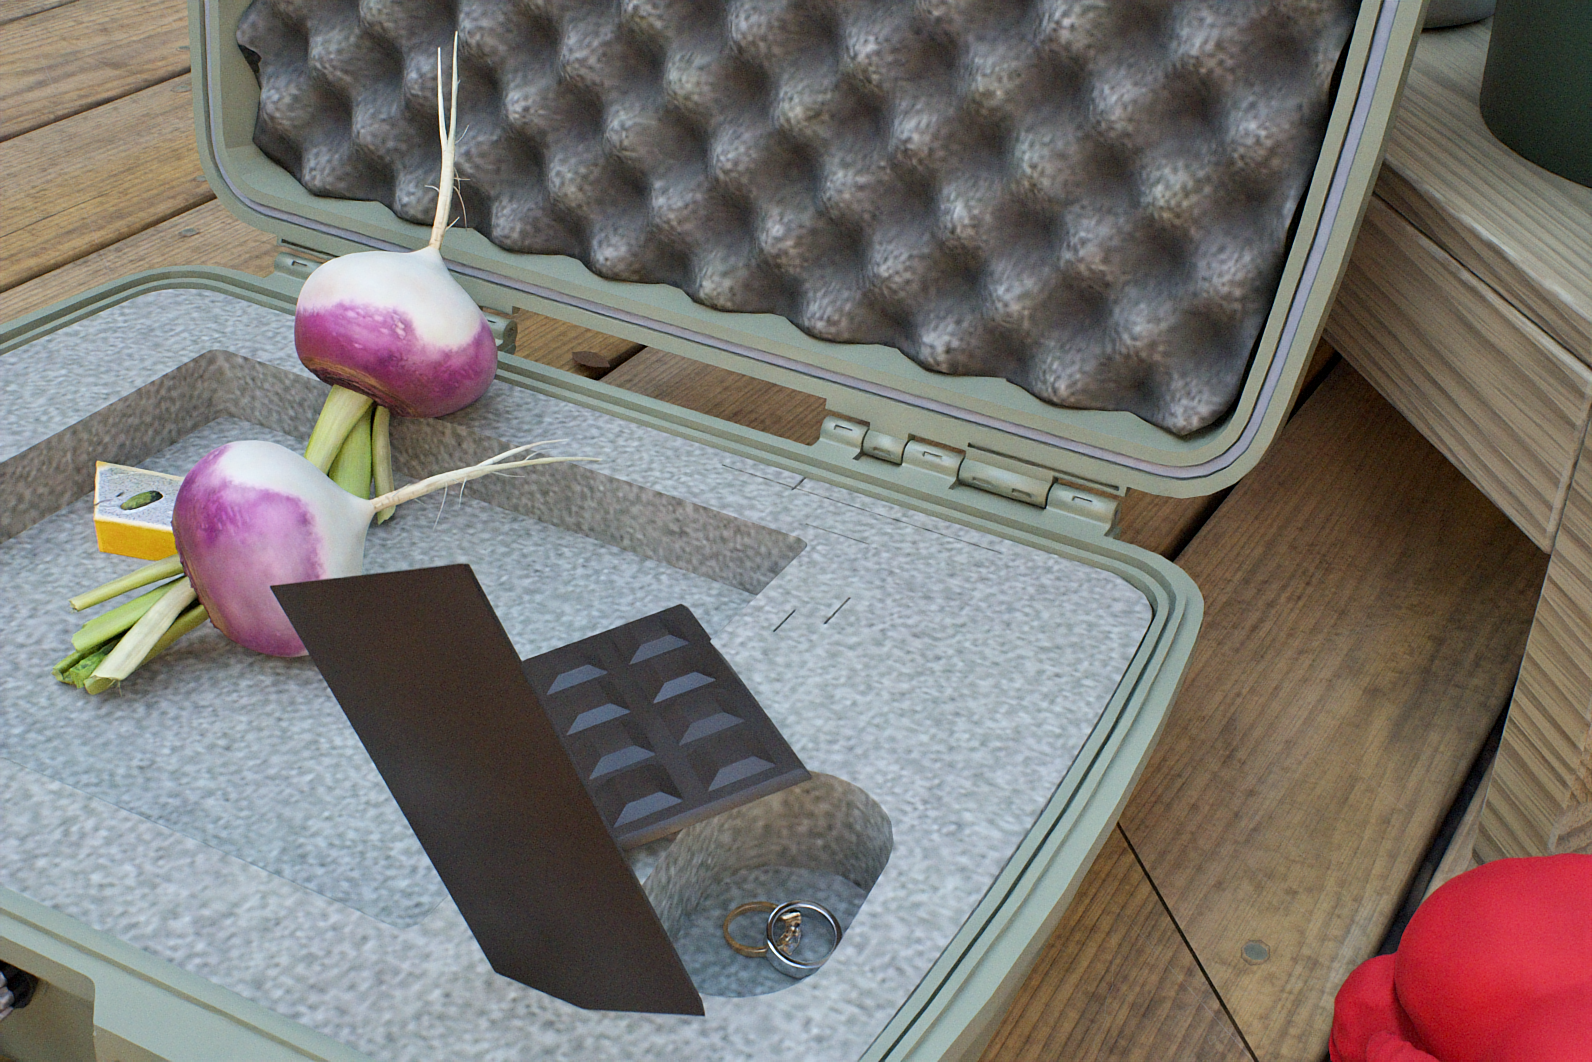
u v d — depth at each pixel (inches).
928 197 29.15
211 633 27.57
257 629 25.94
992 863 22.38
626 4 30.04
